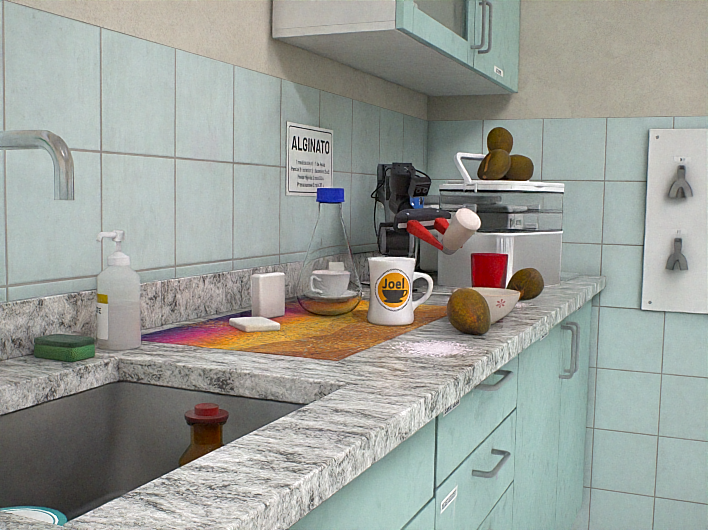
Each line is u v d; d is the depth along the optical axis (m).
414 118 2.680
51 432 1.057
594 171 2.602
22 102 1.166
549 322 1.697
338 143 2.153
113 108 1.345
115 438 1.165
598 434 2.656
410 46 1.876
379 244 2.119
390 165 2.245
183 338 1.330
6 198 1.149
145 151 1.427
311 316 1.600
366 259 2.309
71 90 1.254
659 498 2.594
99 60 1.308
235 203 1.705
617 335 2.610
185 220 1.546
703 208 2.465
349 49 1.928
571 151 2.626
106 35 1.319
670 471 2.575
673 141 2.485
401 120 2.571
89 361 1.137
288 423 0.845
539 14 2.642
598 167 2.596
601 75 2.579
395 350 1.263
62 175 0.860
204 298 1.579
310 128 1.994
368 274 2.328
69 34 1.244
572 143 2.623
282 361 1.163
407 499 1.054
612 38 2.558
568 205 2.642
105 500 1.151
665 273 2.522
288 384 1.067
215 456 0.733
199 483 0.663
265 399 1.084
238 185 1.712
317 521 0.807
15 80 1.152
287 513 0.656
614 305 2.607
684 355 2.534
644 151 2.538
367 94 2.333
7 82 1.139
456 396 1.086
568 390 2.262
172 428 1.146
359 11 1.715
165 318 1.468
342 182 2.188
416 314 1.654
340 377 1.066
